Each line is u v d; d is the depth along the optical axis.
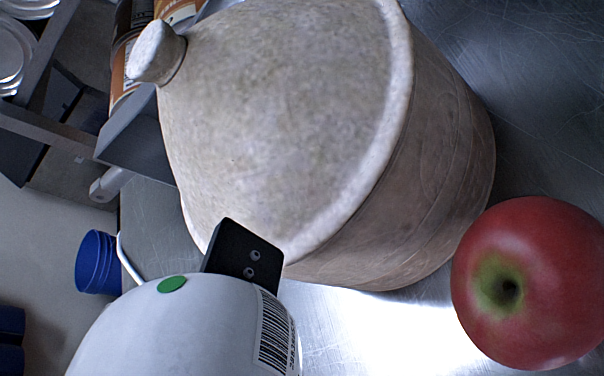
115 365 0.079
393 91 0.169
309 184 0.173
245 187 0.181
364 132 0.168
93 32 2.011
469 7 0.275
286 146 0.171
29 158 2.001
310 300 0.299
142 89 0.347
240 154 0.176
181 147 0.190
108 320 0.093
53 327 1.924
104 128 0.388
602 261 0.139
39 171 2.106
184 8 0.644
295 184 0.174
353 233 0.184
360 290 0.274
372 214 0.181
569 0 0.226
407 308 0.248
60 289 2.061
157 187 0.496
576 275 0.137
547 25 0.233
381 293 0.263
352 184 0.170
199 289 0.091
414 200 0.190
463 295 0.169
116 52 0.814
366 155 0.169
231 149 0.177
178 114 0.183
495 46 0.254
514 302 0.154
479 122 0.223
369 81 0.170
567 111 0.214
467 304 0.166
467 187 0.213
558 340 0.139
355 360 0.261
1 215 2.024
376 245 0.197
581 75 0.212
